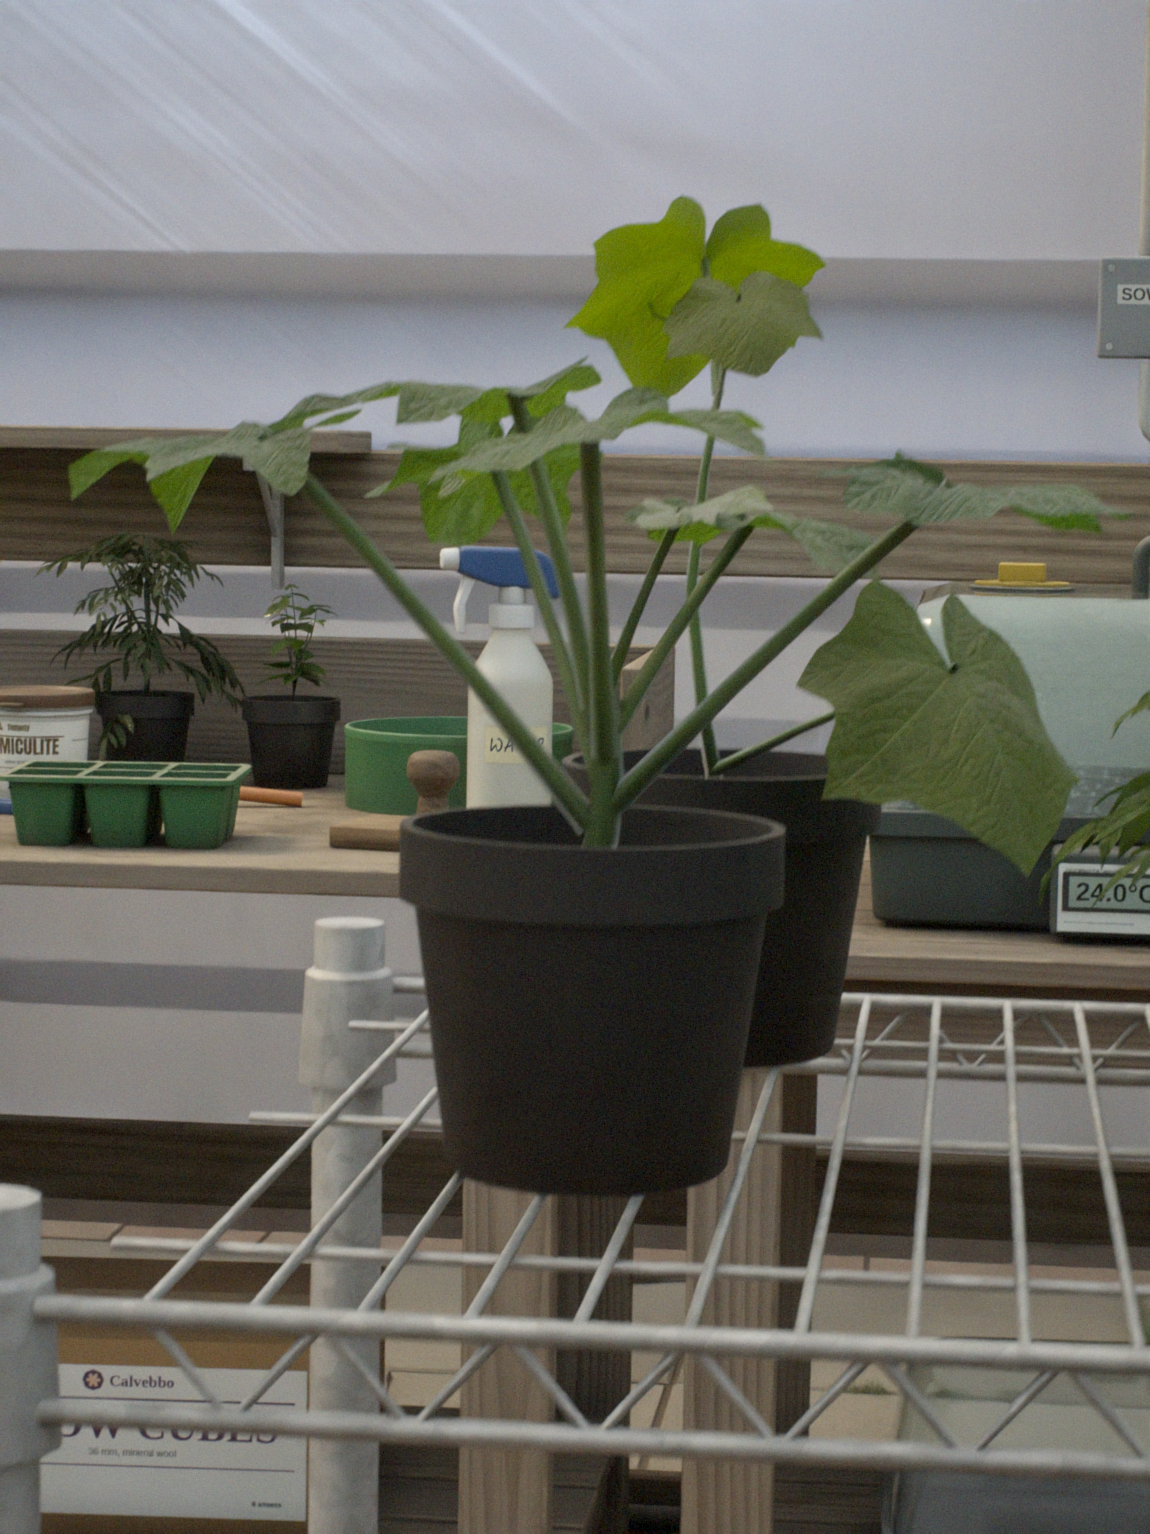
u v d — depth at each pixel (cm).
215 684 306.1
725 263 107.3
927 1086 99.9
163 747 306.3
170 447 84.2
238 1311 73.0
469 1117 85.0
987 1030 247.6
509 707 86.3
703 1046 84.3
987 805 92.6
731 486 317.1
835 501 316.1
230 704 317.8
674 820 90.9
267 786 303.9
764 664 84.1
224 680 311.6
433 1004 85.8
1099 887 248.9
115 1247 80.1
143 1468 275.1
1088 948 248.6
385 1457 299.6
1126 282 308.6
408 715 315.8
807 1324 72.5
